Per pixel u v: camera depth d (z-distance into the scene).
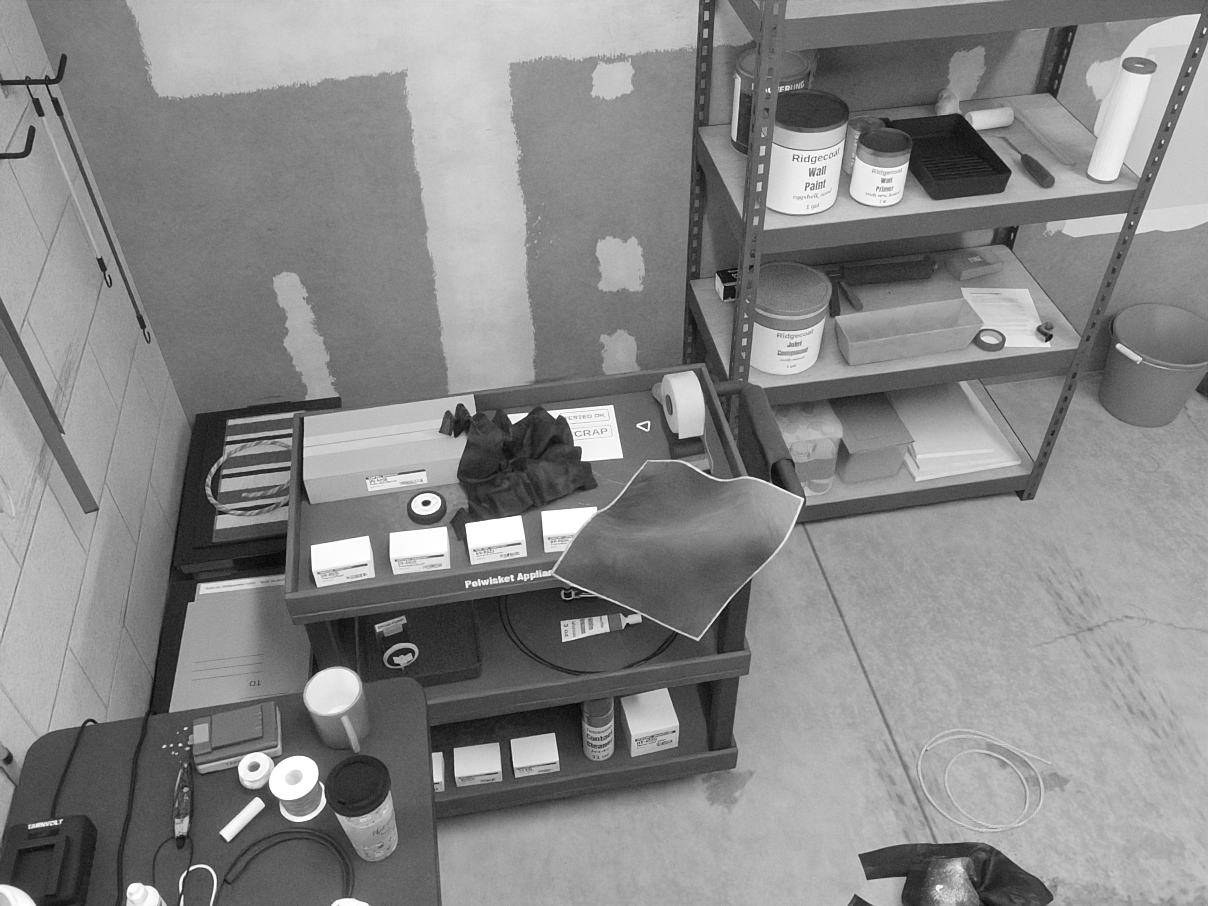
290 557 1.680
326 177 2.418
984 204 2.216
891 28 1.909
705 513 1.767
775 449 1.852
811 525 2.853
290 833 1.465
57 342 1.993
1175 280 3.091
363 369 2.804
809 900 2.133
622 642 2.017
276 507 2.463
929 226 2.223
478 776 2.157
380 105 2.326
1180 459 3.013
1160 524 2.839
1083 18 1.961
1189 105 2.686
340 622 2.060
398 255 2.588
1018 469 2.853
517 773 2.177
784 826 2.245
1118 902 2.122
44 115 1.936
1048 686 2.483
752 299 2.270
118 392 2.300
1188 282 3.106
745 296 2.262
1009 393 3.226
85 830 1.425
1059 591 2.682
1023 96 2.563
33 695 1.699
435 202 2.508
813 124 2.077
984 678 2.501
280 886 1.412
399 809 1.488
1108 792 2.291
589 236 2.645
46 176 2.048
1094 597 2.667
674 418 1.821
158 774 1.532
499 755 2.177
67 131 1.962
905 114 2.505
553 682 1.902
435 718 1.908
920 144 2.395
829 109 2.121
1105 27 2.500
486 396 1.964
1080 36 2.505
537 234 2.616
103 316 2.268
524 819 2.265
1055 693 2.469
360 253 2.566
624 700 2.217
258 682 2.094
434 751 2.233
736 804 2.283
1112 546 2.786
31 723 1.679
